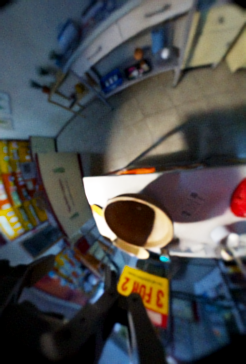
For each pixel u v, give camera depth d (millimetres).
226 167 143
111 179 370
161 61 325
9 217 915
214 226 176
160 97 685
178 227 257
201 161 537
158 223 246
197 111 541
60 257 1656
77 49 178
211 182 175
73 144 1656
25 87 397
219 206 165
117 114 1003
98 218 515
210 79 333
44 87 474
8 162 1062
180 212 245
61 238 2094
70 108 934
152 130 849
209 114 482
